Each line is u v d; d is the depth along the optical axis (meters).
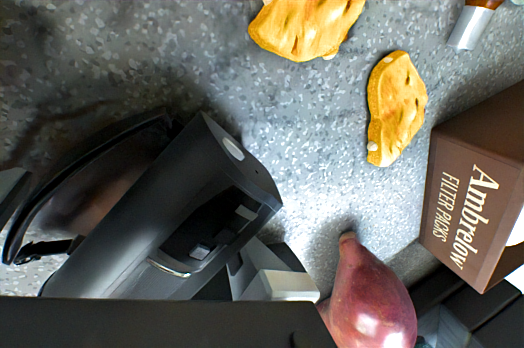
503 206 0.161
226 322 0.059
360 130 0.165
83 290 0.090
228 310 0.062
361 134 0.167
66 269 0.097
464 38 0.141
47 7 0.086
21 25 0.085
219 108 0.125
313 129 0.152
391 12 0.133
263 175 0.100
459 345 0.307
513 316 0.257
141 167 0.124
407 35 0.143
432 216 0.231
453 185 0.193
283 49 0.109
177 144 0.090
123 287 0.089
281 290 0.086
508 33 0.172
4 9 0.082
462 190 0.187
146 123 0.092
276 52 0.113
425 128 0.188
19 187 0.077
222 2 0.104
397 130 0.163
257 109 0.133
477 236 0.192
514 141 0.153
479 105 0.193
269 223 0.176
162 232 0.085
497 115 0.177
